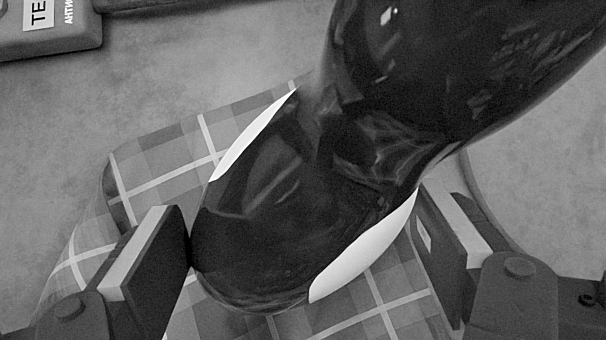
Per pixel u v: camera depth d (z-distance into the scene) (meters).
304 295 0.096
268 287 0.094
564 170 0.174
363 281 0.170
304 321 0.169
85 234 0.173
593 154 0.174
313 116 0.066
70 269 0.171
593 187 0.172
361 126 0.052
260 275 0.092
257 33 0.197
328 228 0.077
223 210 0.092
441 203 0.093
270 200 0.080
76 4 0.185
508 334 0.056
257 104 0.188
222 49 0.197
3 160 0.194
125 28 0.203
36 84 0.200
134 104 0.195
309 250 0.082
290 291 0.094
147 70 0.197
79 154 0.192
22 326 0.178
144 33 0.201
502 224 0.172
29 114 0.198
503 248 0.081
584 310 0.064
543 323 0.057
